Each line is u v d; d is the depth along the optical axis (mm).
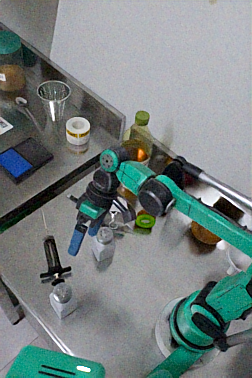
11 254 838
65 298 695
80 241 594
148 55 855
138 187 532
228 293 520
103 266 848
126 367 718
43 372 315
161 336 719
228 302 531
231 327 794
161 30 786
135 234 913
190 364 654
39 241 868
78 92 1131
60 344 750
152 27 799
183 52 775
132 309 792
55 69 1156
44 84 1094
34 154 1037
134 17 822
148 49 845
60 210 931
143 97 953
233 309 531
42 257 843
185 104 856
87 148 1082
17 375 306
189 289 838
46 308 771
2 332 1532
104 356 725
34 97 1199
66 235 887
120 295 809
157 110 941
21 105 1162
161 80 870
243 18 637
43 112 1158
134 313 787
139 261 867
